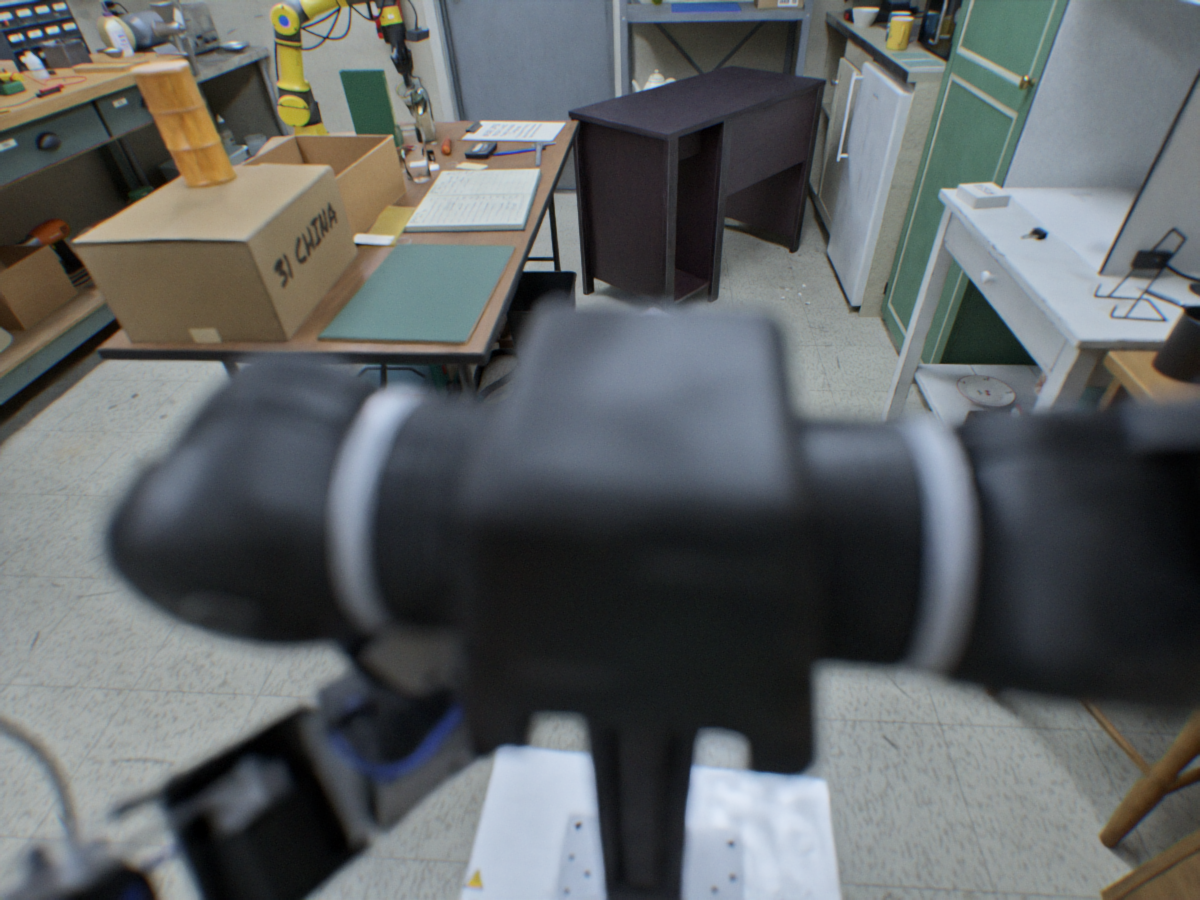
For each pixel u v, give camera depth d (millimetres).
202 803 301
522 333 2108
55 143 2140
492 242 1436
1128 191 1631
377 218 1556
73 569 1740
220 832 321
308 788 343
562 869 760
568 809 819
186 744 1368
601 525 171
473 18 3378
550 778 848
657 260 2518
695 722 233
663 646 203
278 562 214
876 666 217
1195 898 929
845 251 2769
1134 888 1053
